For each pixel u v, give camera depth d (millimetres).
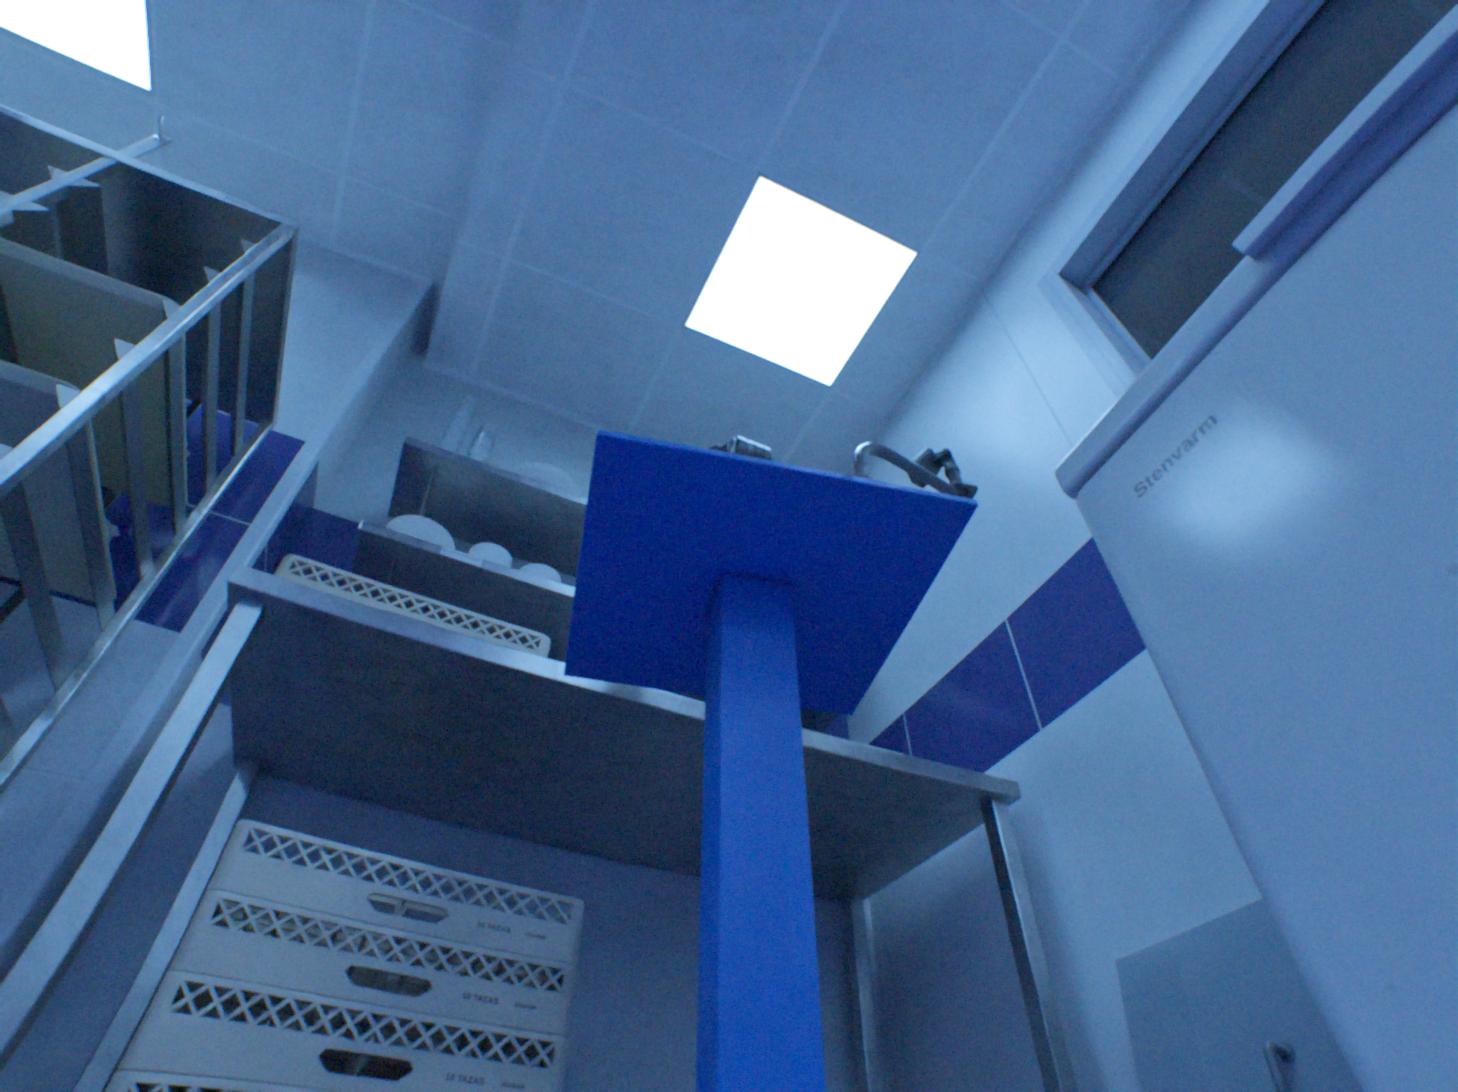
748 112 2133
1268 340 680
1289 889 513
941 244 2398
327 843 961
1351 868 482
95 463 1091
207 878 1295
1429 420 525
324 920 897
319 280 2393
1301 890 505
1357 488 560
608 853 1721
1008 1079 1353
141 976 1160
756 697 930
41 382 982
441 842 1611
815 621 1144
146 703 1305
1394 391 555
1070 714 1552
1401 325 564
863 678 1241
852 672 1230
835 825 1611
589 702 1301
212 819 1429
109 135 2272
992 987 1474
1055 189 2233
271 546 1759
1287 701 561
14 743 1106
